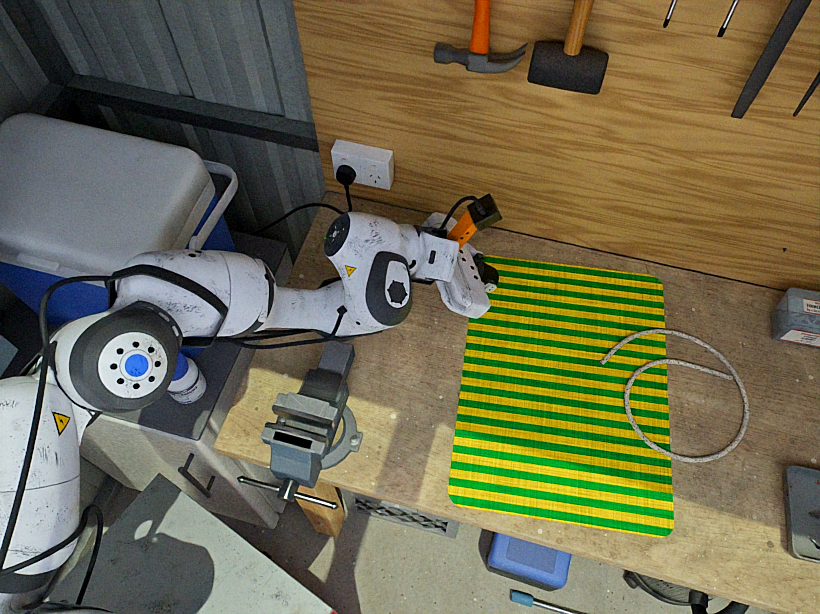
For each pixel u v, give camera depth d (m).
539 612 1.827
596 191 1.202
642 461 1.124
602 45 0.950
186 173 1.076
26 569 0.652
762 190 1.097
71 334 0.699
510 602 1.840
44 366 0.678
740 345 1.236
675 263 1.314
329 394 1.081
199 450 1.256
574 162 1.156
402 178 1.319
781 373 1.208
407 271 0.978
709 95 0.972
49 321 1.308
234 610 1.022
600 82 0.922
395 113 1.173
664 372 1.207
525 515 1.079
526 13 0.939
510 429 1.152
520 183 1.239
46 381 0.697
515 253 1.340
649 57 0.946
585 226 1.292
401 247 0.998
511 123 1.119
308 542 1.919
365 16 1.017
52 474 0.670
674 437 1.147
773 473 1.116
